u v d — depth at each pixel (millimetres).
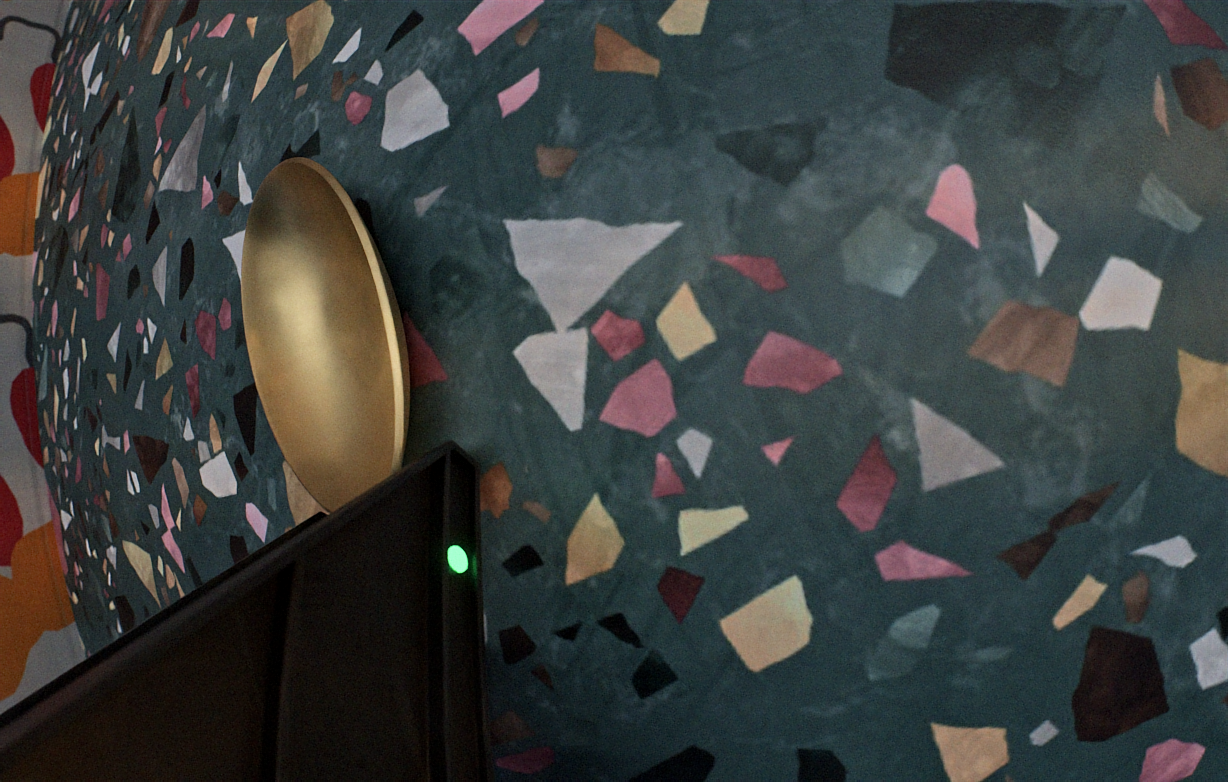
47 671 229
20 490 249
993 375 78
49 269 257
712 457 96
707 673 96
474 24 115
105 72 227
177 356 168
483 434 114
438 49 119
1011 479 77
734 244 94
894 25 82
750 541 93
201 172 163
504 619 113
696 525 97
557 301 107
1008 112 75
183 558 172
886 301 84
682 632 98
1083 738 69
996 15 74
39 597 241
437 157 119
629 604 102
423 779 63
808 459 89
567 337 106
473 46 115
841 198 87
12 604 223
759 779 92
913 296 83
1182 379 65
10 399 255
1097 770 67
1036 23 72
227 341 153
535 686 110
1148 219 66
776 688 91
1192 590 62
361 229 102
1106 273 70
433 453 94
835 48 86
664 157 98
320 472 115
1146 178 66
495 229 112
